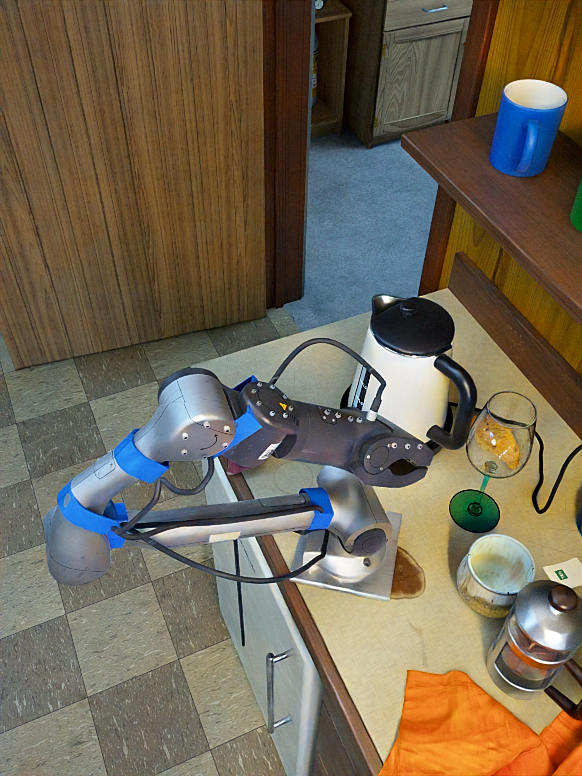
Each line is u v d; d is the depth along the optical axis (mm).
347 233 3014
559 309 1177
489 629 983
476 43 1147
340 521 931
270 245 2501
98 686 1811
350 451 824
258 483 1130
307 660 1061
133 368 2507
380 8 2986
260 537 1070
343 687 930
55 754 1708
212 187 2211
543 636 802
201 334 2619
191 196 2211
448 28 3131
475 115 1227
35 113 1891
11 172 1984
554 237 889
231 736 1739
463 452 1174
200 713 1772
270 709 1244
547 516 1098
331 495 942
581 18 966
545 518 1096
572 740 890
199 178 2175
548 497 1120
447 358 1024
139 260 2319
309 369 1287
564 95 925
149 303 2457
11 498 2162
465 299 1383
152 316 2501
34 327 2380
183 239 2314
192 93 1982
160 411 726
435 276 1476
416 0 2979
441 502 1112
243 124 2094
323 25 3310
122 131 1998
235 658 1861
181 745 1725
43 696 1794
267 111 2141
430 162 996
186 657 1861
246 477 1137
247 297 2573
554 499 1118
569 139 1037
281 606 1115
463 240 1370
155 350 2564
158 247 2306
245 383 792
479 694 907
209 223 2301
